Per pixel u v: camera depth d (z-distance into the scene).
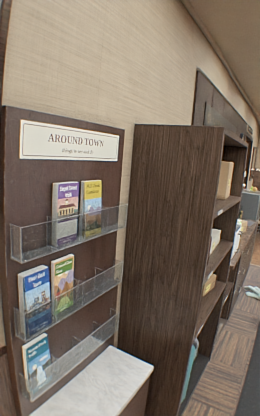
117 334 1.545
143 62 1.294
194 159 1.187
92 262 1.138
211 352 2.122
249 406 1.654
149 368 1.258
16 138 0.721
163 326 1.374
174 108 1.710
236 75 3.019
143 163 1.320
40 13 0.736
